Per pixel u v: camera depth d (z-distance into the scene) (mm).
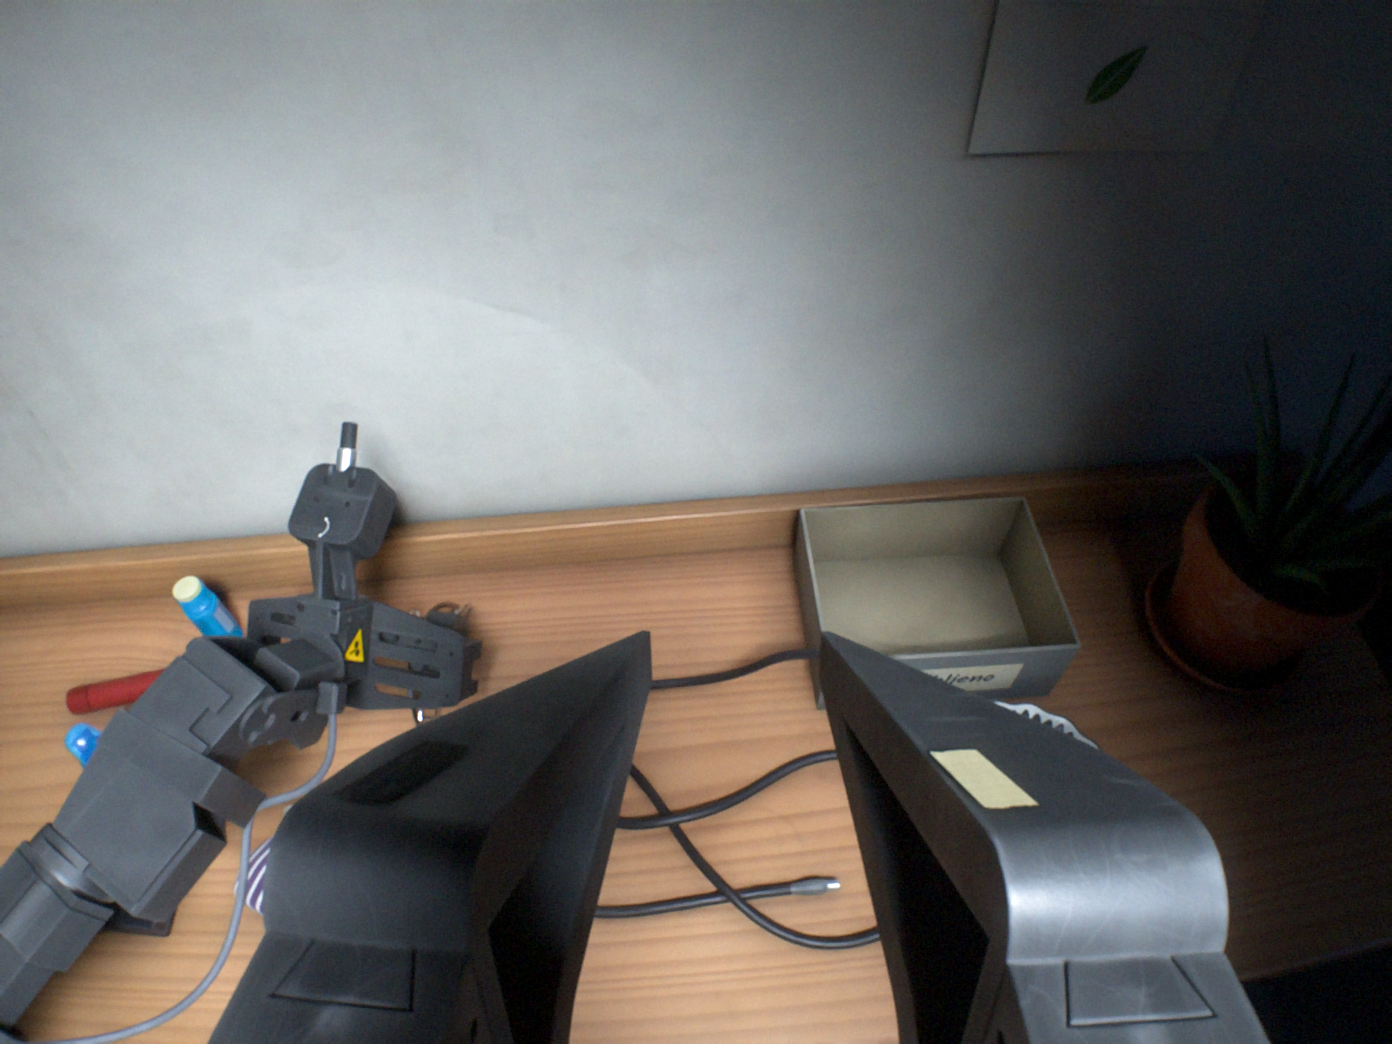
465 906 68
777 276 498
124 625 649
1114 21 385
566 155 428
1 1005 299
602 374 546
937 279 508
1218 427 635
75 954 327
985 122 425
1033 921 65
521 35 379
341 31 368
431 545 640
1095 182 461
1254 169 457
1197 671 587
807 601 602
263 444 570
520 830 80
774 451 618
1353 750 546
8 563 630
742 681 603
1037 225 482
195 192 422
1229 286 525
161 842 334
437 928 68
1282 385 603
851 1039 455
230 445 567
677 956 488
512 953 99
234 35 363
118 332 485
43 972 316
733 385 563
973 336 546
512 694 107
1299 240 498
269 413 548
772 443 611
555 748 90
